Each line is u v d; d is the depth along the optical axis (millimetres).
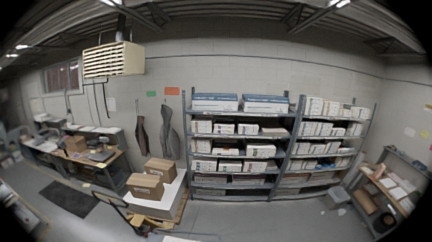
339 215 1519
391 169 1346
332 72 1757
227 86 2012
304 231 1400
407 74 1052
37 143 2075
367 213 1169
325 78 1809
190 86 2055
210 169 1951
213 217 1871
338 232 1184
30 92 2374
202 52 1860
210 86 2032
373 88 1721
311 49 1676
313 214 1699
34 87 2303
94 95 2209
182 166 2604
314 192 2125
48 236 784
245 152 1907
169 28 1748
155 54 1912
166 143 2301
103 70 1387
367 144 2081
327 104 1523
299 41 1656
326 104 1525
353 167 2173
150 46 1868
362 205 1358
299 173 1955
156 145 2480
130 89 2142
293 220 1663
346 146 1819
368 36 1206
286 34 1641
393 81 1395
